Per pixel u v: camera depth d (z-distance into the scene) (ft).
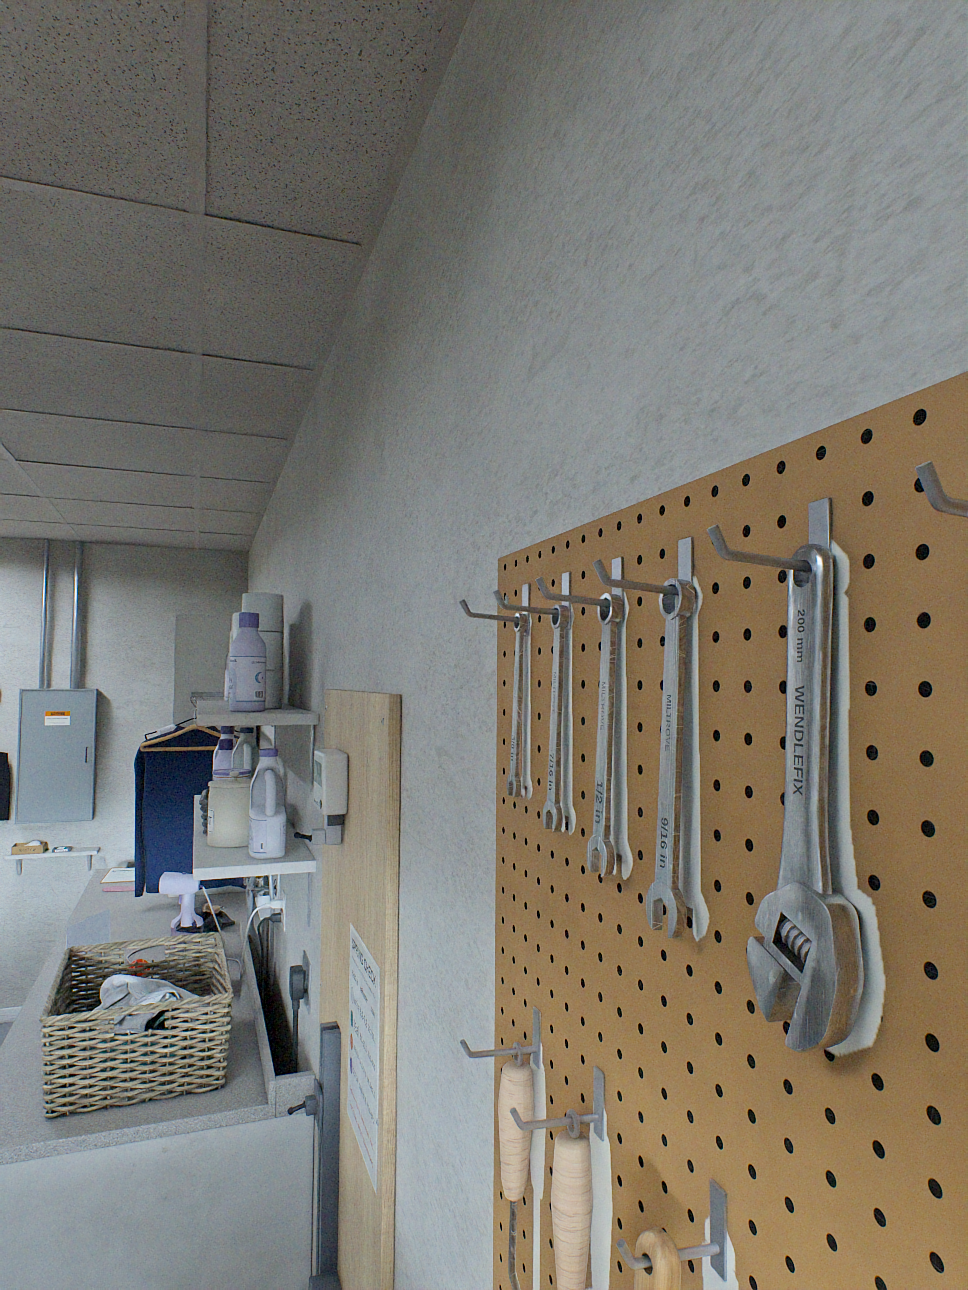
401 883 3.672
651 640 1.562
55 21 3.086
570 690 1.893
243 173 4.008
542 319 2.291
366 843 4.110
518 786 2.090
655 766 1.538
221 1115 5.732
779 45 1.360
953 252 1.033
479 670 2.729
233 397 7.190
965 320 1.015
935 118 1.064
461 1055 2.810
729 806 1.322
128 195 4.189
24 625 14.511
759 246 1.397
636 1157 1.568
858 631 1.073
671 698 1.421
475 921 2.705
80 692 14.479
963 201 1.021
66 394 7.149
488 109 2.782
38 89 3.440
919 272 1.082
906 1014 0.987
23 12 3.045
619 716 1.671
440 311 3.290
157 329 5.804
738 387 1.442
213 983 7.429
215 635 11.715
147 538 14.457
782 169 1.346
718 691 1.358
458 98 3.123
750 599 1.285
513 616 2.250
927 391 0.980
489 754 2.616
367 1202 3.882
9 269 4.960
